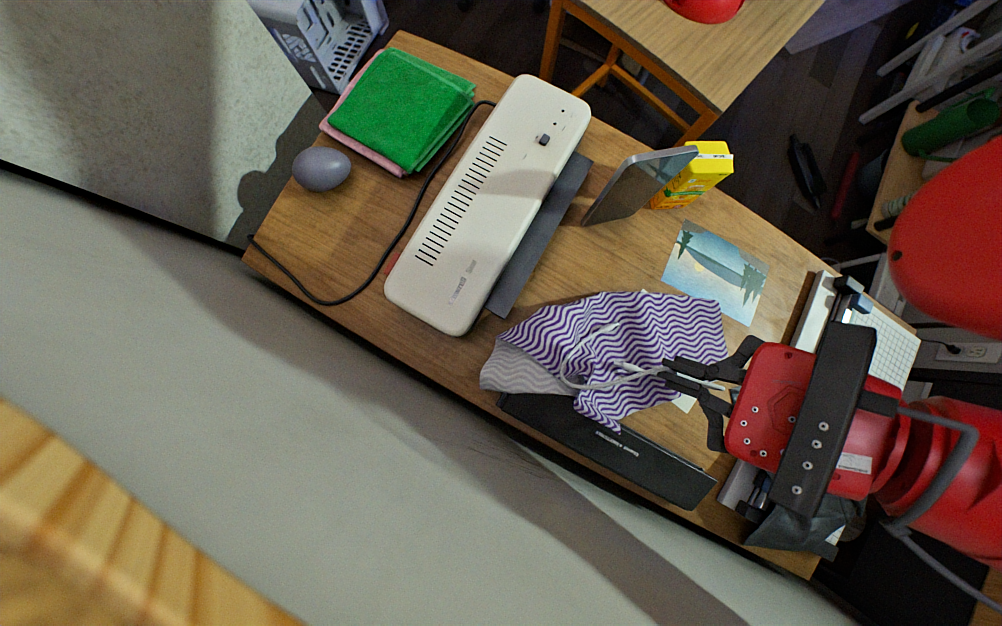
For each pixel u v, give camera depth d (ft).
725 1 1.681
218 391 0.507
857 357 0.528
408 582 0.369
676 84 1.875
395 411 0.921
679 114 4.011
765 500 1.221
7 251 0.472
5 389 0.274
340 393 0.820
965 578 1.065
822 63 4.096
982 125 2.887
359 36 4.012
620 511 1.137
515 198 1.173
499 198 1.173
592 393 1.302
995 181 0.353
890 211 3.113
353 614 0.288
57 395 0.298
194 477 0.325
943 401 0.545
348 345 1.333
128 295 0.588
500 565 0.498
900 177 3.249
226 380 0.554
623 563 0.724
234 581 0.207
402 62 1.377
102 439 0.288
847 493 0.598
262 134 1.470
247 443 0.438
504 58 4.061
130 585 0.167
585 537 0.770
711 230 1.408
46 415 0.273
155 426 0.352
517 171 1.181
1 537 0.166
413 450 0.744
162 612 0.165
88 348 0.387
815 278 1.376
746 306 1.382
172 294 0.736
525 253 1.273
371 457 0.611
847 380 0.531
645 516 1.242
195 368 0.523
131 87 0.891
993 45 2.949
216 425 0.429
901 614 1.139
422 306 1.146
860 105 4.049
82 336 0.399
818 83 4.070
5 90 0.712
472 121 1.443
